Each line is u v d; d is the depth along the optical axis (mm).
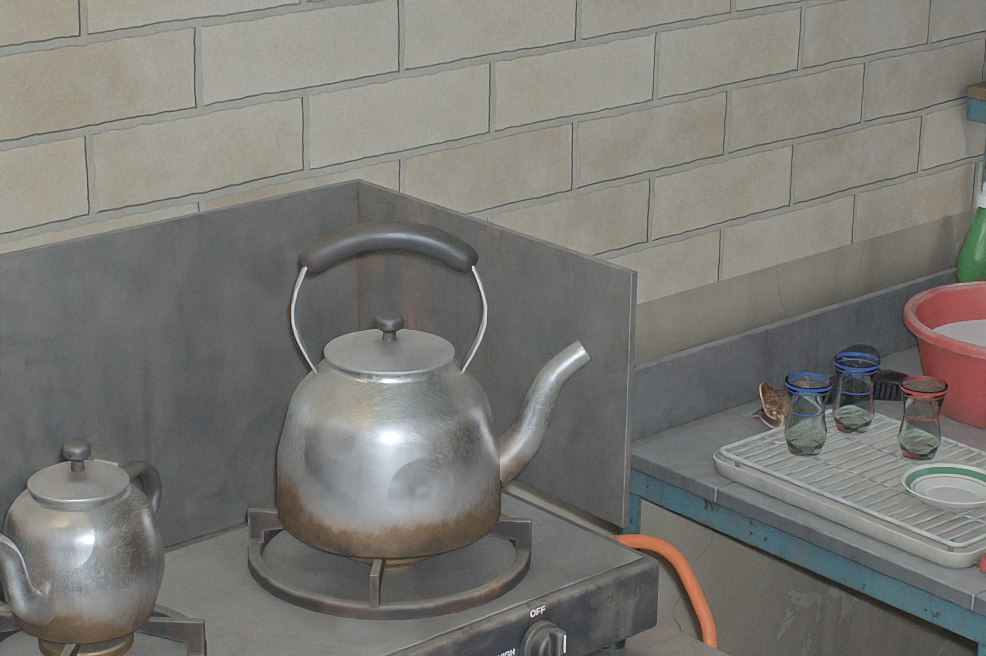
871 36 2842
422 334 1965
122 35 2108
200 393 2211
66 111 2089
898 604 2385
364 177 2348
